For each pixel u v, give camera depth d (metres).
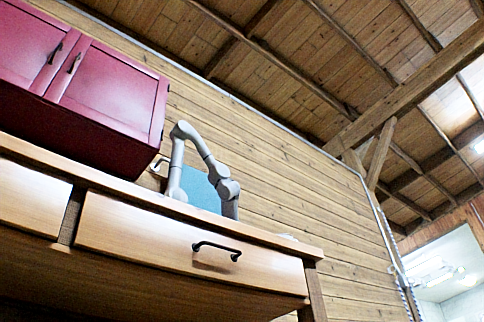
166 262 0.697
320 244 2.016
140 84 1.386
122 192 0.710
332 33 3.024
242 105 2.427
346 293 1.889
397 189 4.876
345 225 2.403
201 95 2.114
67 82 1.089
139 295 0.766
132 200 0.735
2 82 0.907
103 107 1.155
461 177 5.216
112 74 1.296
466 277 9.182
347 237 2.315
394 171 4.838
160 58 2.050
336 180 2.785
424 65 3.097
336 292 1.827
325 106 3.728
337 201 2.558
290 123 3.876
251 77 3.331
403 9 2.793
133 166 1.275
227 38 2.968
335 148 3.716
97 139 1.145
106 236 0.635
